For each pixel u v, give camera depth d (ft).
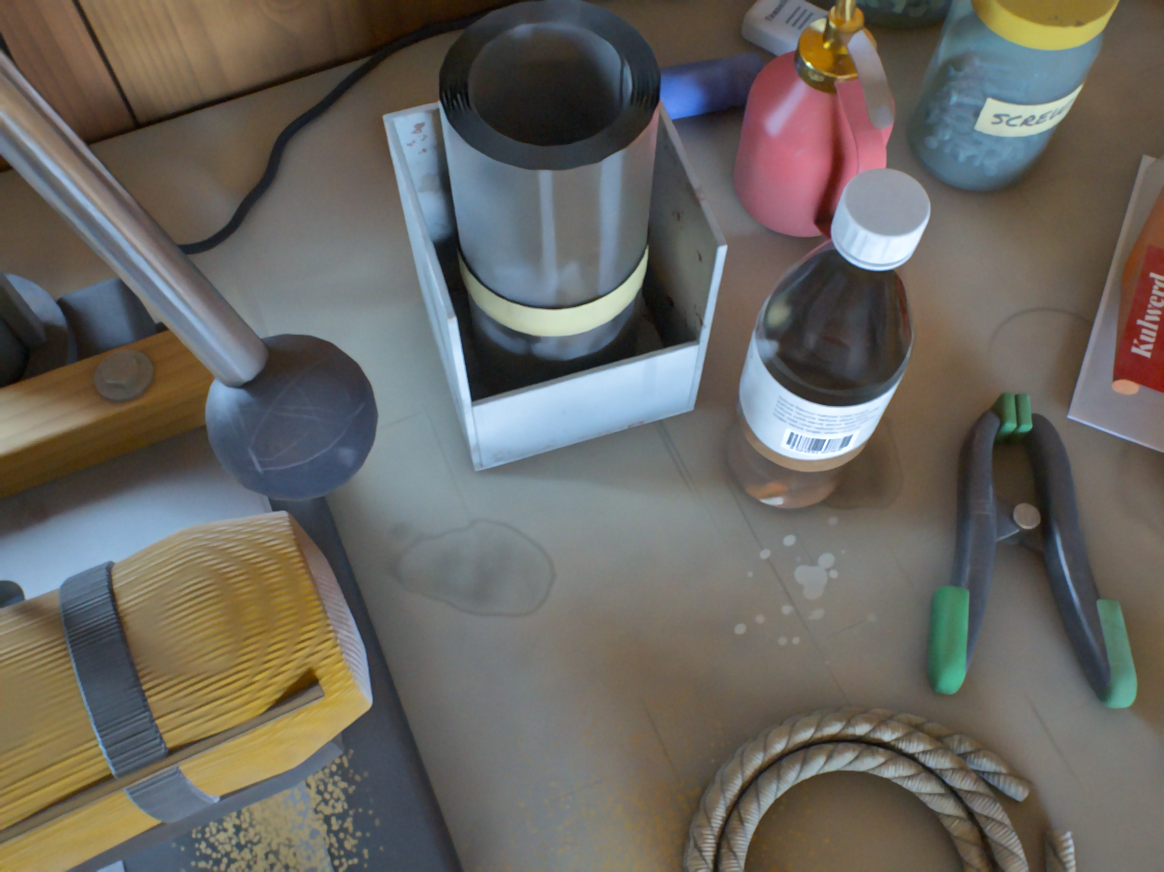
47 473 1.217
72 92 2.161
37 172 0.515
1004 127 2.044
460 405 1.803
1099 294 2.125
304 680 0.966
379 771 1.659
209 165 2.237
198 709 0.940
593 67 1.533
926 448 1.988
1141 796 1.741
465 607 1.860
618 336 1.818
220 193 2.209
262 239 2.164
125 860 1.605
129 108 2.274
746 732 1.778
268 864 1.604
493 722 1.782
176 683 0.942
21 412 1.177
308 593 0.987
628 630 1.846
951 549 1.909
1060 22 1.856
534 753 1.762
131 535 1.212
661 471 1.966
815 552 1.905
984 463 1.890
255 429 0.609
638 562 1.895
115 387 1.183
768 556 1.901
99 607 0.968
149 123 2.295
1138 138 2.283
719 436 1.995
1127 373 1.930
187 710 0.938
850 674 1.818
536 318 1.680
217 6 2.129
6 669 0.944
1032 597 1.875
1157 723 1.789
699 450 1.983
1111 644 1.765
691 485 1.955
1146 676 1.820
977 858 1.657
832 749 1.695
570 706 1.793
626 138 1.413
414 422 2.002
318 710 0.984
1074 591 1.807
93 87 2.170
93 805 0.934
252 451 0.613
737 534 1.918
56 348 1.372
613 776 1.748
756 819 1.655
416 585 1.876
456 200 1.584
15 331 1.338
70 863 0.988
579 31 1.489
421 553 1.899
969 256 2.159
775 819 1.723
